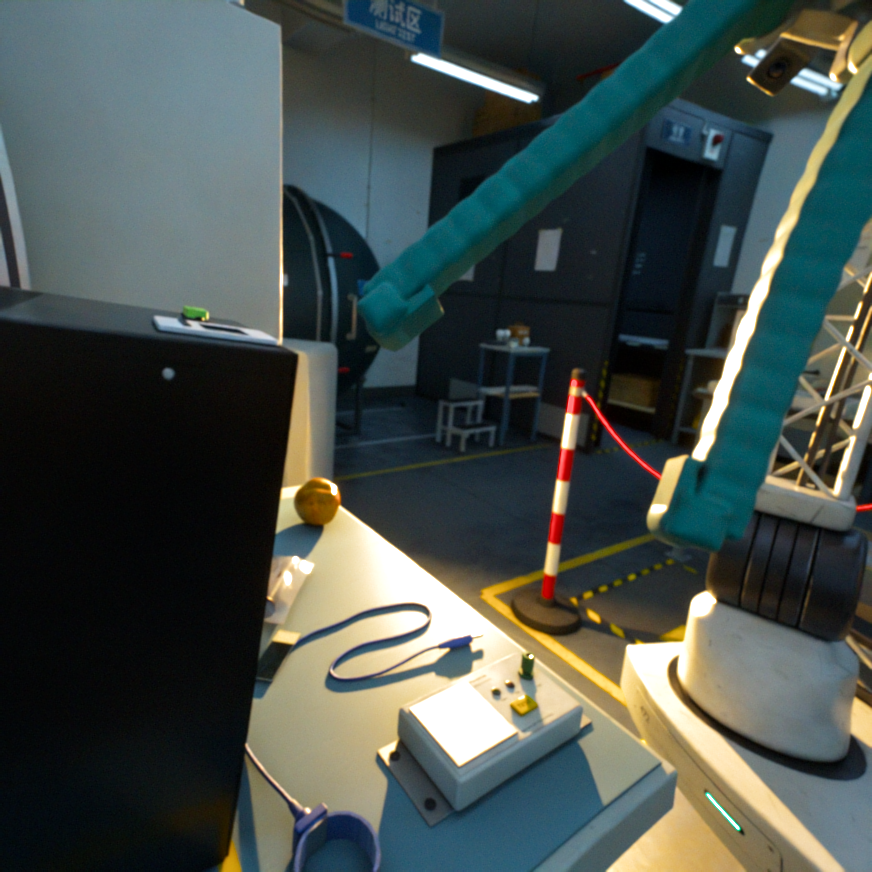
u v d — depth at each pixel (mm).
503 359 4850
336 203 4953
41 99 789
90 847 346
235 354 309
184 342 296
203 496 321
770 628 767
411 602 693
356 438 3980
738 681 765
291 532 863
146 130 858
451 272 339
